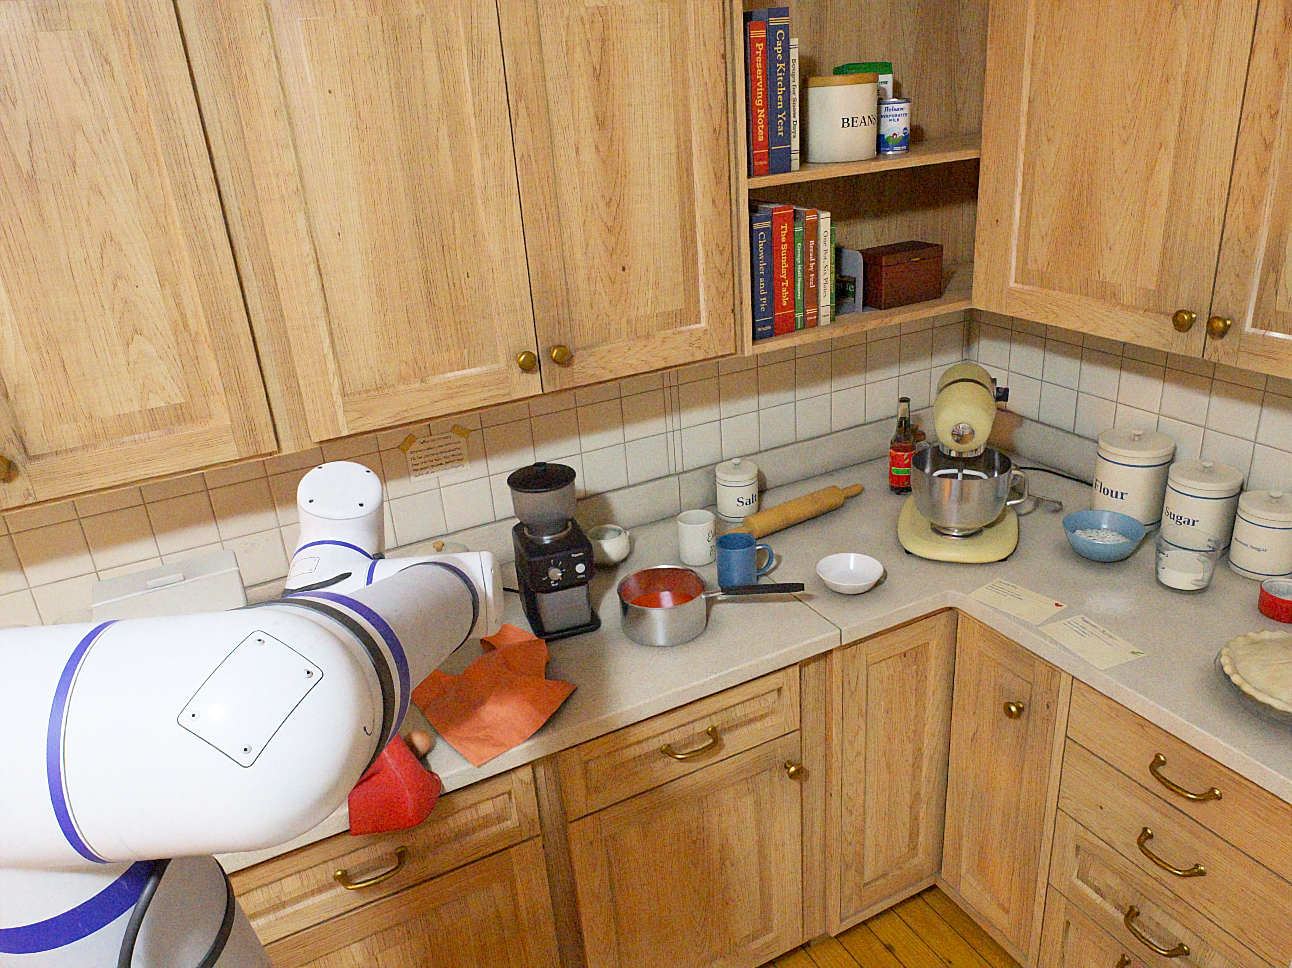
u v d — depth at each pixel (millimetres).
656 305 1736
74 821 487
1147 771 1603
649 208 1670
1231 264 1560
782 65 1729
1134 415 2166
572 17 1507
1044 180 1847
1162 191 1638
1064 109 1770
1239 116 1495
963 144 2082
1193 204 1593
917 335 2480
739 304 1837
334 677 526
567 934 1787
